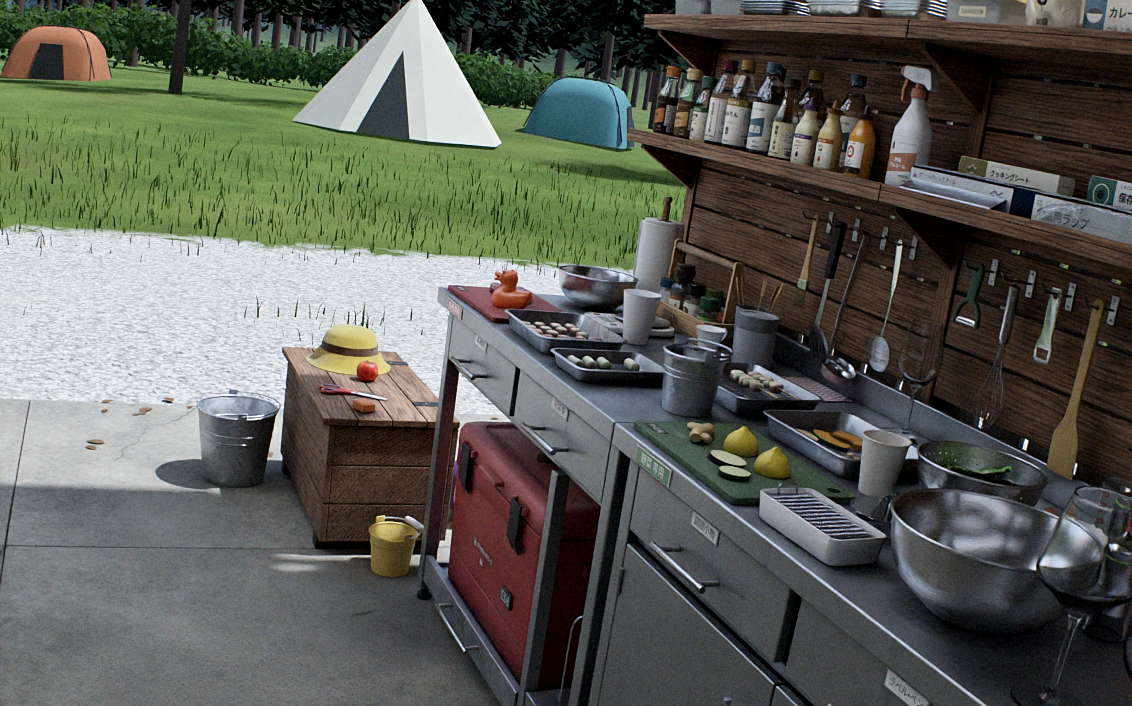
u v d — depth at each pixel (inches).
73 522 126.10
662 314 112.41
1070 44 63.78
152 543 124.68
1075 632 53.01
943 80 86.15
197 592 115.36
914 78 83.21
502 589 102.64
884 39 82.66
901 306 90.49
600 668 80.82
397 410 131.32
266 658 105.00
